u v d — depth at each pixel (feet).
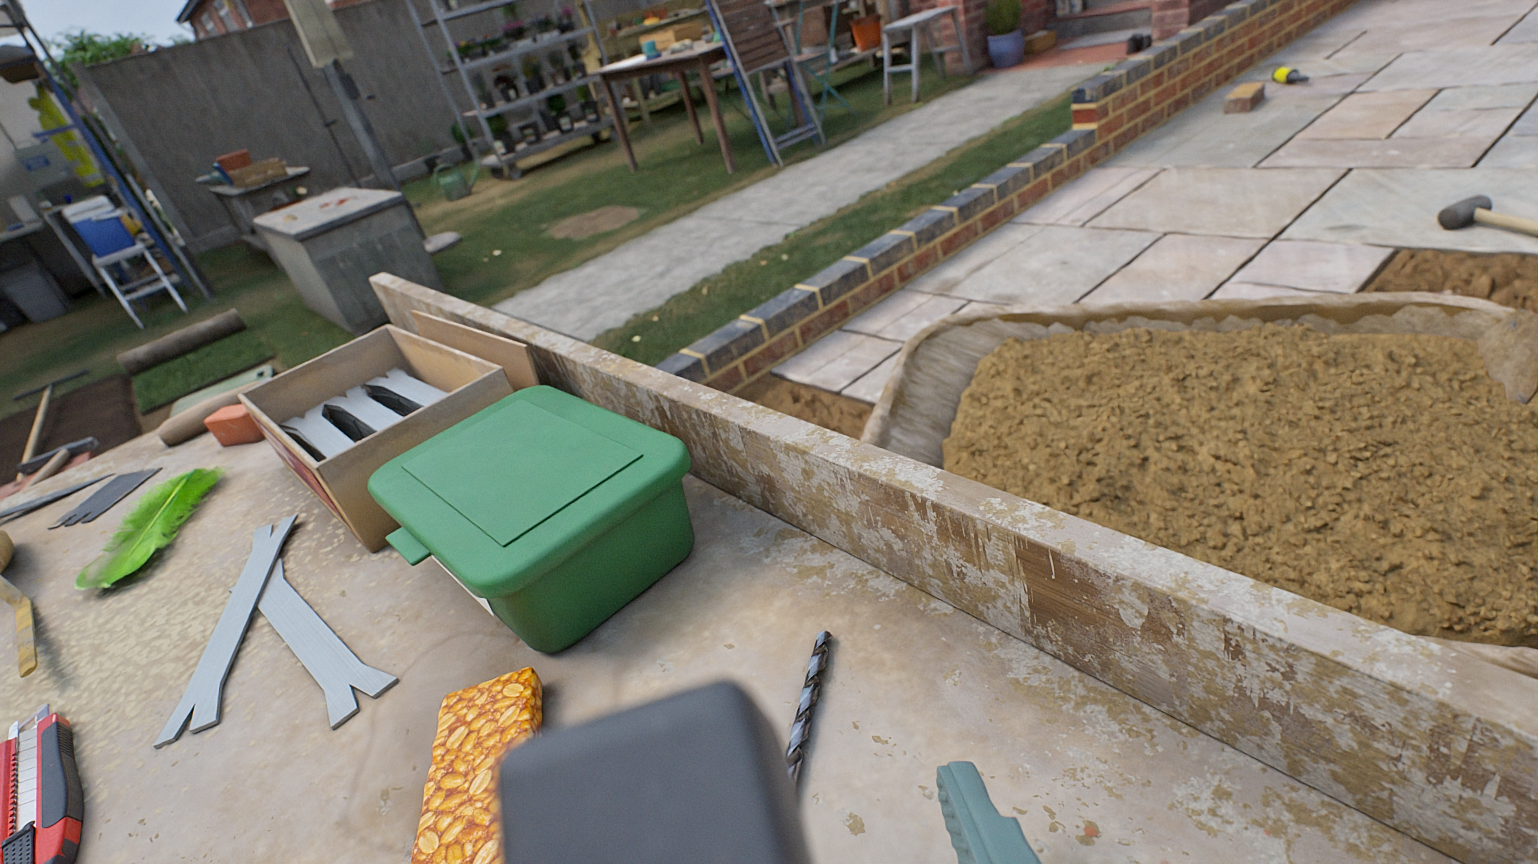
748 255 11.497
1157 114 11.213
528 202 19.396
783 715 1.043
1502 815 0.658
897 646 1.095
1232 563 2.306
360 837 1.045
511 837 0.210
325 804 1.108
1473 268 6.182
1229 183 8.802
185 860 1.085
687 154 19.609
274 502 2.002
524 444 1.430
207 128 25.909
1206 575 0.814
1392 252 6.664
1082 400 2.947
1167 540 2.395
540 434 1.449
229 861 1.065
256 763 1.213
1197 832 0.793
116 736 1.354
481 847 0.928
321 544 1.753
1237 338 3.224
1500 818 0.660
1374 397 2.680
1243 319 3.559
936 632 1.099
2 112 22.529
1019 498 0.990
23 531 2.256
